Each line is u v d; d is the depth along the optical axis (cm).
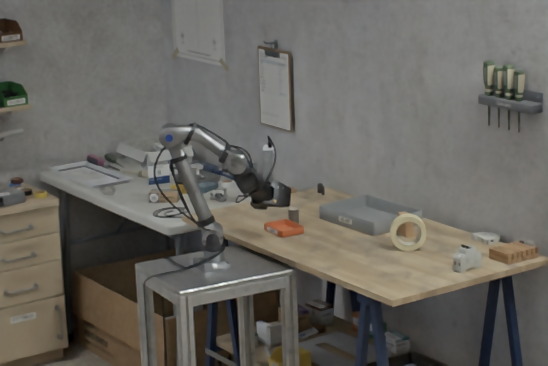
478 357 495.6
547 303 462.2
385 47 510.0
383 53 511.5
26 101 591.5
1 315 583.2
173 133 451.4
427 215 506.0
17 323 587.9
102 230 642.7
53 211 587.8
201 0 608.5
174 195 555.7
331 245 473.5
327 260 457.9
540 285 463.6
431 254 459.9
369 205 515.5
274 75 568.9
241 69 591.8
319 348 508.9
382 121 518.6
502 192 471.3
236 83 596.8
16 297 585.5
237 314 506.6
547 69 444.7
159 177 585.6
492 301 468.8
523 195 463.2
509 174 467.1
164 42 641.4
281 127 570.4
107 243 645.3
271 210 518.0
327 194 536.7
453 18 477.2
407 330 526.9
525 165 460.1
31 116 613.7
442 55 485.0
